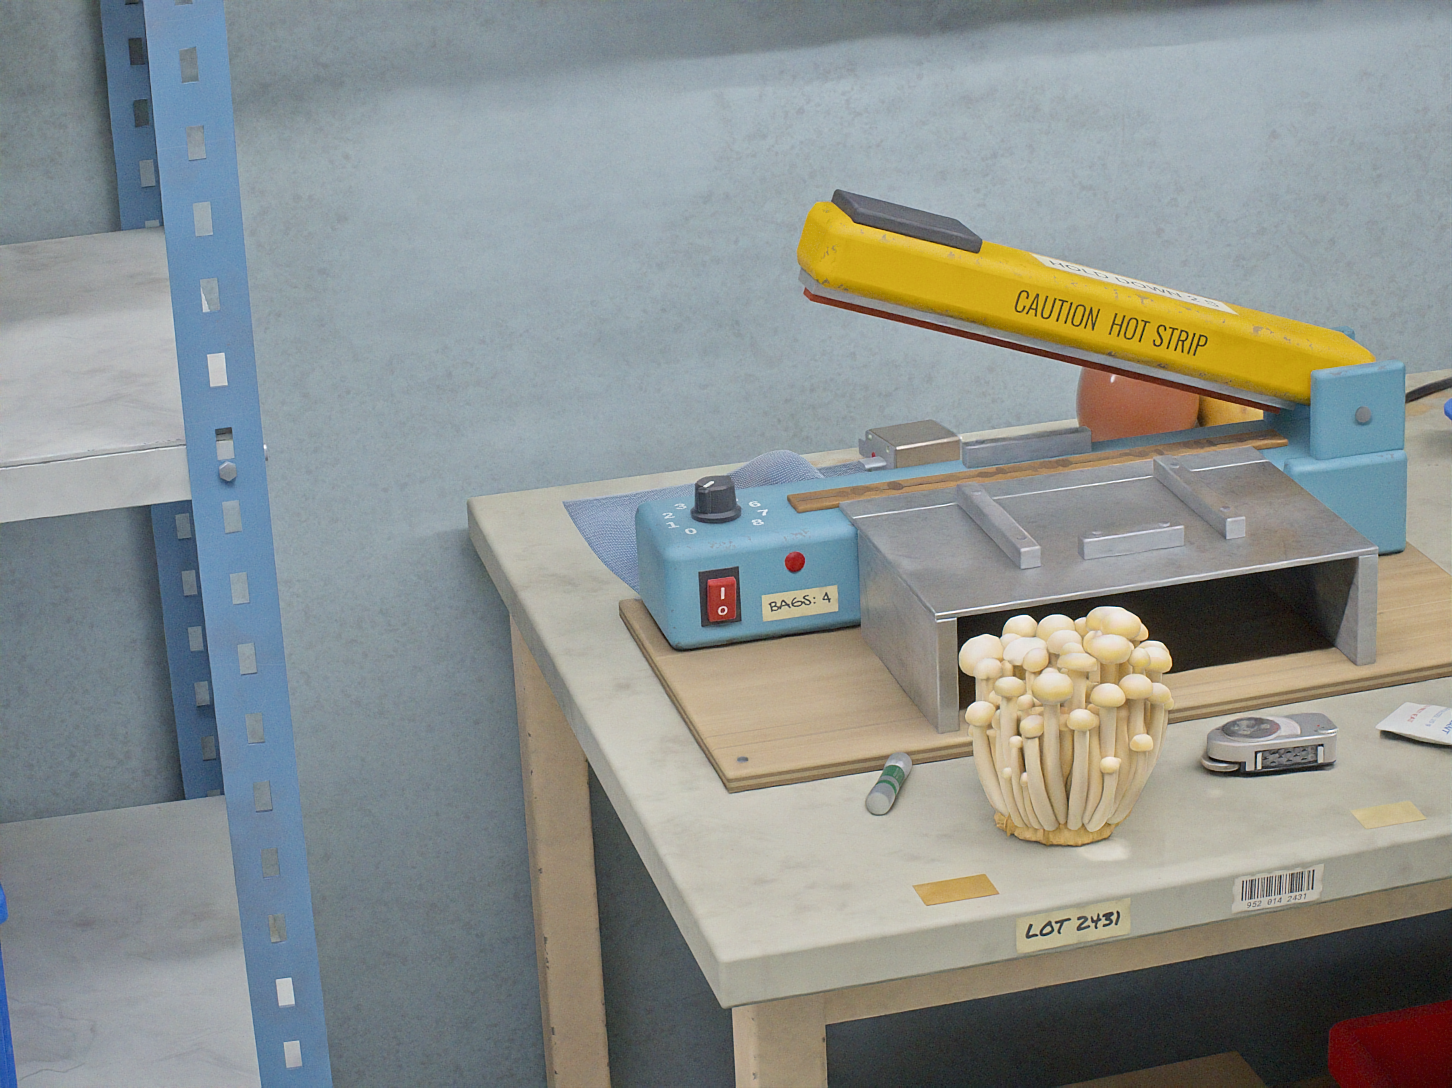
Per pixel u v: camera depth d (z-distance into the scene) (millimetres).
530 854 2303
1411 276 2390
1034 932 1636
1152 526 1857
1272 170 2340
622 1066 2428
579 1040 2323
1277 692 1837
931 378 2326
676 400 2288
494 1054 2401
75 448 1724
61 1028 1955
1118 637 1667
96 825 2231
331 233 2200
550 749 2253
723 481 1953
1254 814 1712
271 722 1783
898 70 2257
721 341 2283
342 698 2295
